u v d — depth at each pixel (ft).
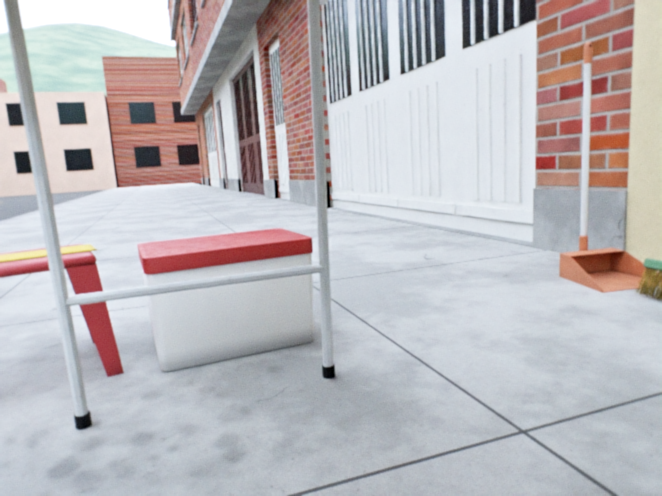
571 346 3.765
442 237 9.331
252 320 3.940
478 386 3.205
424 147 11.106
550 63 7.078
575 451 2.450
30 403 3.360
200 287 3.046
